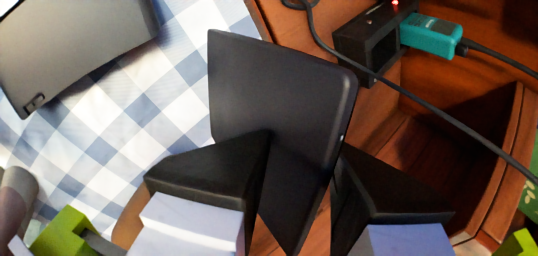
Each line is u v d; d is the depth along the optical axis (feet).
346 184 0.195
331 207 0.235
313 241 1.264
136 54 0.449
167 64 0.510
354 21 0.780
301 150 0.249
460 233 0.434
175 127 0.612
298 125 0.245
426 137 1.362
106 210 0.585
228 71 0.420
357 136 1.366
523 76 0.498
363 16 0.787
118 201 0.602
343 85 0.174
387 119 1.565
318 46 0.786
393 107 1.530
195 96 0.603
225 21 0.538
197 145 0.690
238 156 0.201
